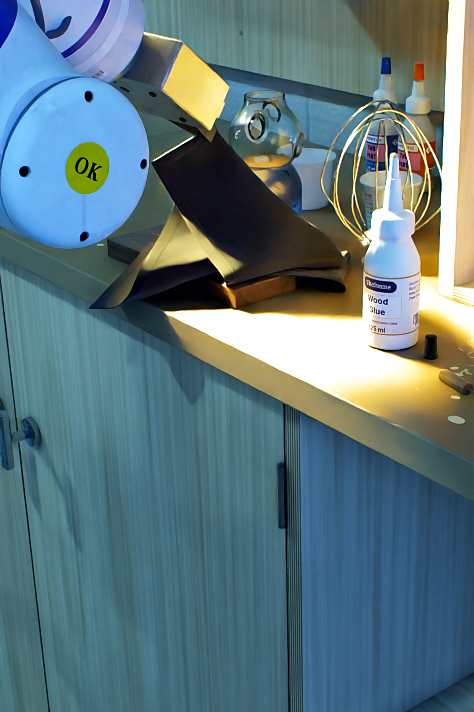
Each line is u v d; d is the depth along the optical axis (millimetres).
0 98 661
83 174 697
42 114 671
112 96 697
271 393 967
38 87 671
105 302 1110
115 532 1295
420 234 1241
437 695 1198
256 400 1012
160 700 1316
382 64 1377
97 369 1229
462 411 869
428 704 1187
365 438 885
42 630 1541
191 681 1244
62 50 868
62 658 1512
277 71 1604
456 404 880
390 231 937
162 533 1210
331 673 1091
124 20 891
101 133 697
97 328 1206
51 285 1262
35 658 1588
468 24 981
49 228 694
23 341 1355
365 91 1480
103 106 693
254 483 1048
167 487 1176
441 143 1427
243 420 1036
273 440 1007
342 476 1020
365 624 1099
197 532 1152
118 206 719
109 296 1117
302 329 1019
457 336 995
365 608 1092
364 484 1040
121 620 1342
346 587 1067
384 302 955
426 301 1069
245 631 1128
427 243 1214
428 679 1185
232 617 1141
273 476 1022
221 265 1069
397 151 1402
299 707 1087
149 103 985
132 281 1125
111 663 1395
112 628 1367
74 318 1240
